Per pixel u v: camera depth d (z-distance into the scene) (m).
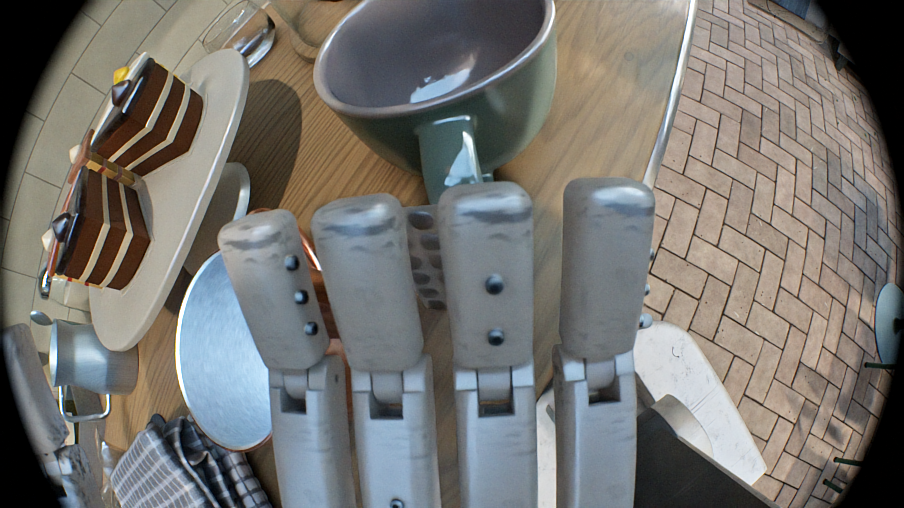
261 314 0.052
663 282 0.951
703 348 0.861
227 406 0.116
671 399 0.407
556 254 0.168
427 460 0.055
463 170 0.106
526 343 0.053
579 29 0.199
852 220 0.701
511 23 0.151
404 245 0.053
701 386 0.545
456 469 0.156
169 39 0.288
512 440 0.053
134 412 0.254
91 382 0.202
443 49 0.186
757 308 0.820
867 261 0.639
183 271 0.261
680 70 0.234
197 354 0.116
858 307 0.634
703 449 0.338
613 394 0.056
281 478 0.055
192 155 0.156
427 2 0.152
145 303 0.140
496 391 0.057
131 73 0.143
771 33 0.956
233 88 0.161
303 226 0.221
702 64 1.056
